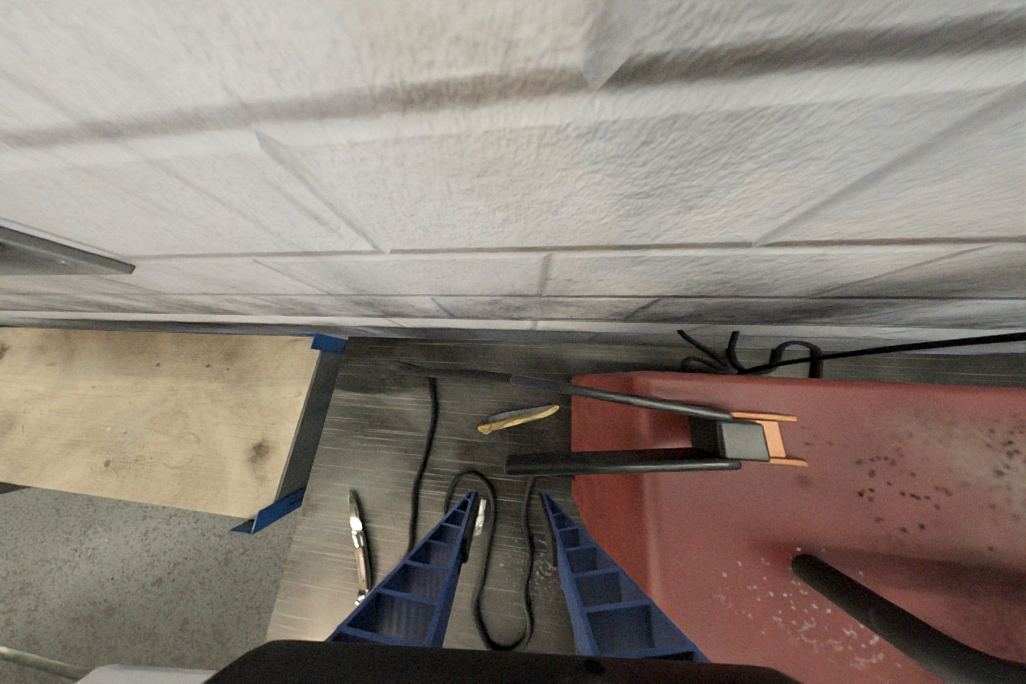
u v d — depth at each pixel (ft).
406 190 0.305
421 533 0.889
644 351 0.987
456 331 1.261
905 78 0.174
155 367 1.252
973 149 0.221
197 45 0.176
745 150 0.232
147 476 1.081
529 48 0.168
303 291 0.729
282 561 3.376
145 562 3.588
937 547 0.311
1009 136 0.208
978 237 0.338
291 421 1.077
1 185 0.333
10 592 3.691
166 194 0.335
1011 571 0.297
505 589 0.812
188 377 1.210
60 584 3.639
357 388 1.086
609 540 0.488
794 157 0.237
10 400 1.300
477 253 0.452
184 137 0.248
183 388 1.194
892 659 0.288
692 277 0.506
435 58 0.176
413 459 0.969
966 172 0.243
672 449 0.326
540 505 0.326
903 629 0.232
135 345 1.310
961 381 0.833
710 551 0.336
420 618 0.174
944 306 0.593
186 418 1.143
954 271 0.430
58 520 3.940
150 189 0.326
